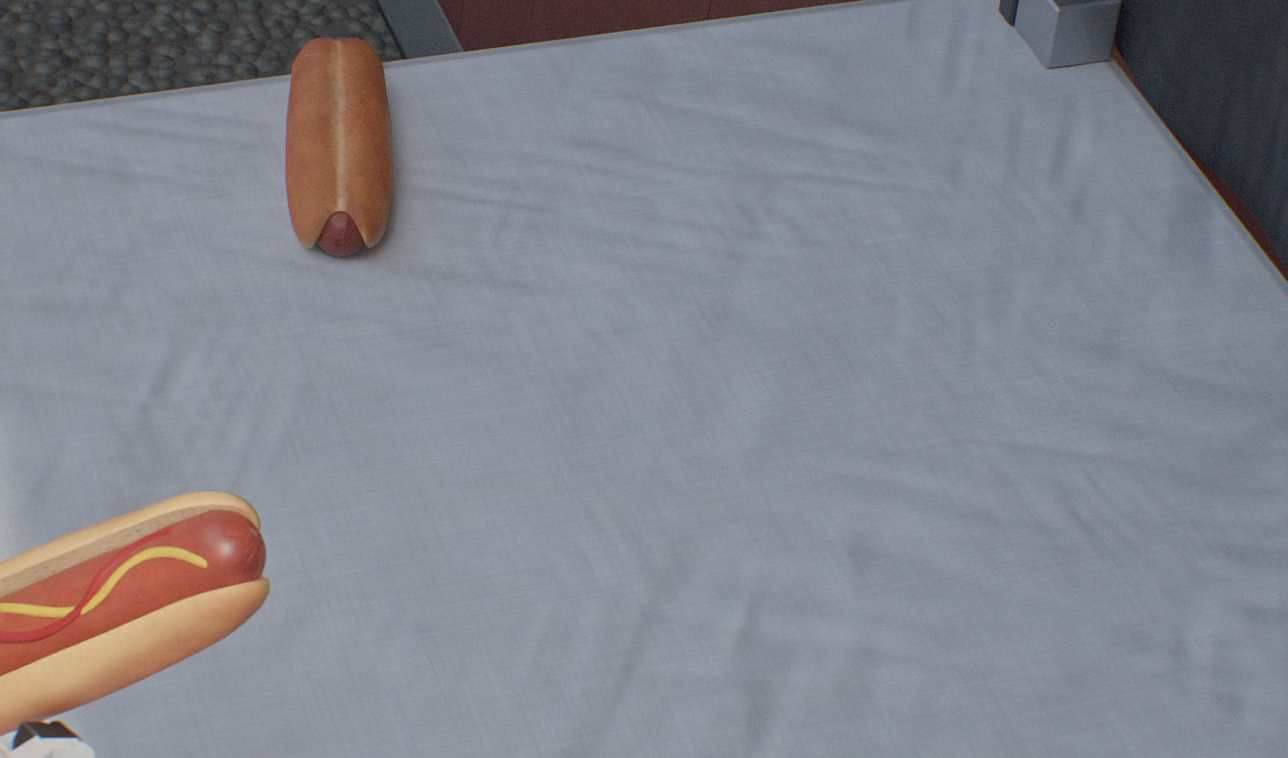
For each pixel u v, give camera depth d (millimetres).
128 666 816
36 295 1301
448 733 1121
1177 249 1382
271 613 1163
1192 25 1419
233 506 819
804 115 1445
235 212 1356
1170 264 1373
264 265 1328
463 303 1317
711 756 1121
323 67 1393
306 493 1216
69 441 1231
